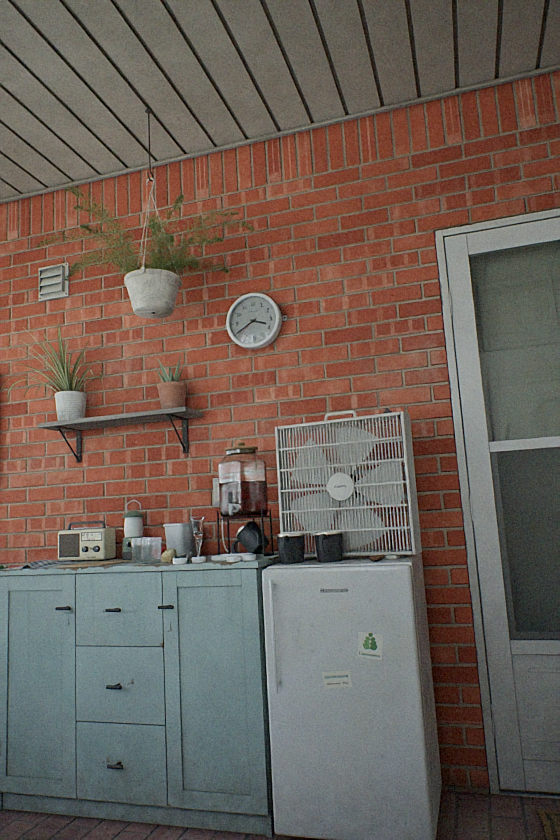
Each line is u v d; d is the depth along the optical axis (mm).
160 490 2719
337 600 1934
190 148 2838
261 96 2530
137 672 2153
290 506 2307
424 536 2362
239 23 2139
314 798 1876
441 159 2538
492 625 2254
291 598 1978
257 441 2615
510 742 2187
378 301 2538
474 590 2285
